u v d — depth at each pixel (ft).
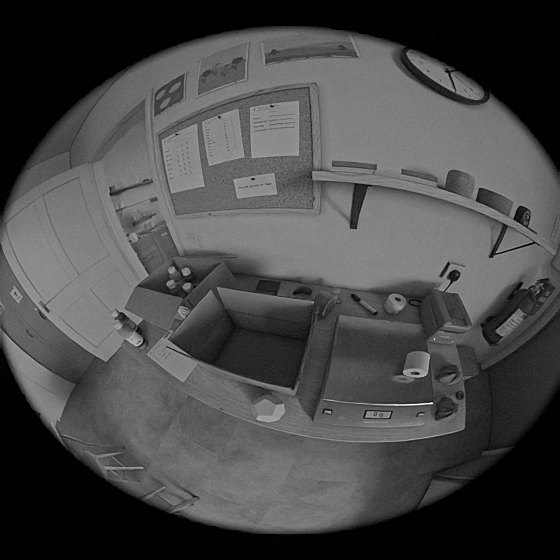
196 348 1.163
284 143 1.148
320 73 0.466
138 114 0.851
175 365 1.338
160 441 1.679
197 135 1.152
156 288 1.928
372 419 0.822
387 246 1.686
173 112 0.889
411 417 0.743
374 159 1.095
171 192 1.801
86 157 1.252
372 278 2.050
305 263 2.193
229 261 2.564
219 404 1.057
